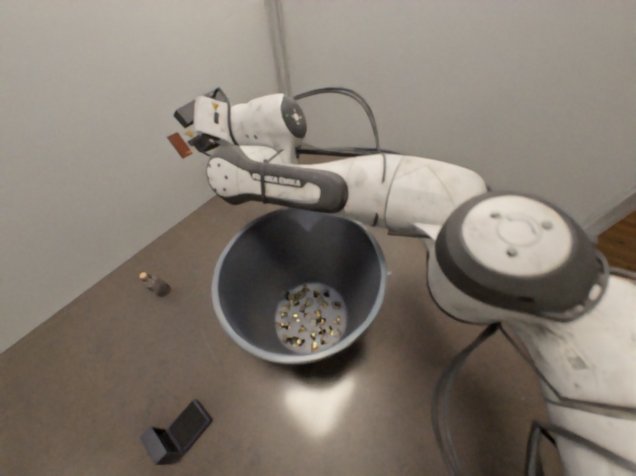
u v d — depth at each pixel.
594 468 0.161
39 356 0.581
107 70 0.541
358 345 0.566
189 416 0.475
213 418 0.487
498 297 0.177
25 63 0.443
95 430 0.482
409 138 0.865
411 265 0.702
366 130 0.942
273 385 0.521
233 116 0.421
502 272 0.167
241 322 0.408
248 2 0.743
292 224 0.519
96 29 0.500
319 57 0.847
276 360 0.307
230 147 0.354
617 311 0.174
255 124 0.393
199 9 0.642
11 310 0.573
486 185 0.293
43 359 0.576
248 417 0.486
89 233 0.645
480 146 0.751
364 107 0.415
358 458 0.439
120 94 0.578
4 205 0.494
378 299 0.354
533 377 0.508
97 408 0.507
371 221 0.333
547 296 0.162
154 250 0.783
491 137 0.717
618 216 0.640
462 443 0.446
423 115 0.784
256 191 0.348
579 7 0.474
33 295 0.597
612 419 0.158
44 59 0.459
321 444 0.454
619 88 0.515
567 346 0.185
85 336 0.608
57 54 0.470
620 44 0.476
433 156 0.860
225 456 0.449
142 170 0.691
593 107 0.557
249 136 0.416
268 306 0.589
